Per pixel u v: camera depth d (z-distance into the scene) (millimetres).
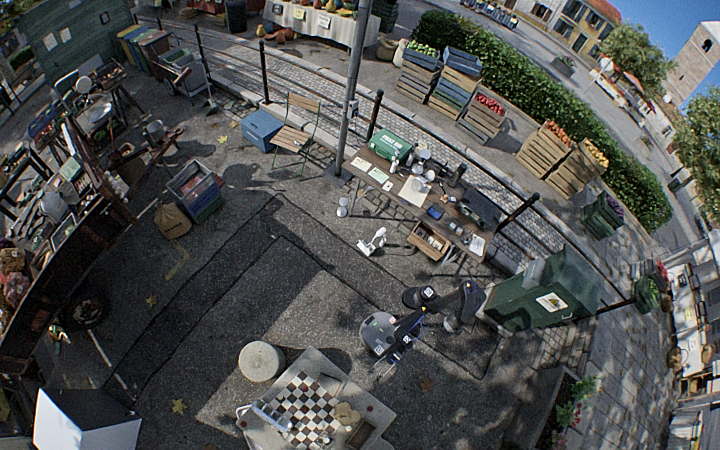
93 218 1255
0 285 873
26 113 2922
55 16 1539
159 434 1583
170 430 1630
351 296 2450
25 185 2217
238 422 1255
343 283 2492
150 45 2597
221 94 3467
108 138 2742
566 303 1575
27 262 1110
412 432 1973
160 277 2211
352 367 2174
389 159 2205
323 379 1453
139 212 2452
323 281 2472
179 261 2317
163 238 2382
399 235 2804
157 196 2572
